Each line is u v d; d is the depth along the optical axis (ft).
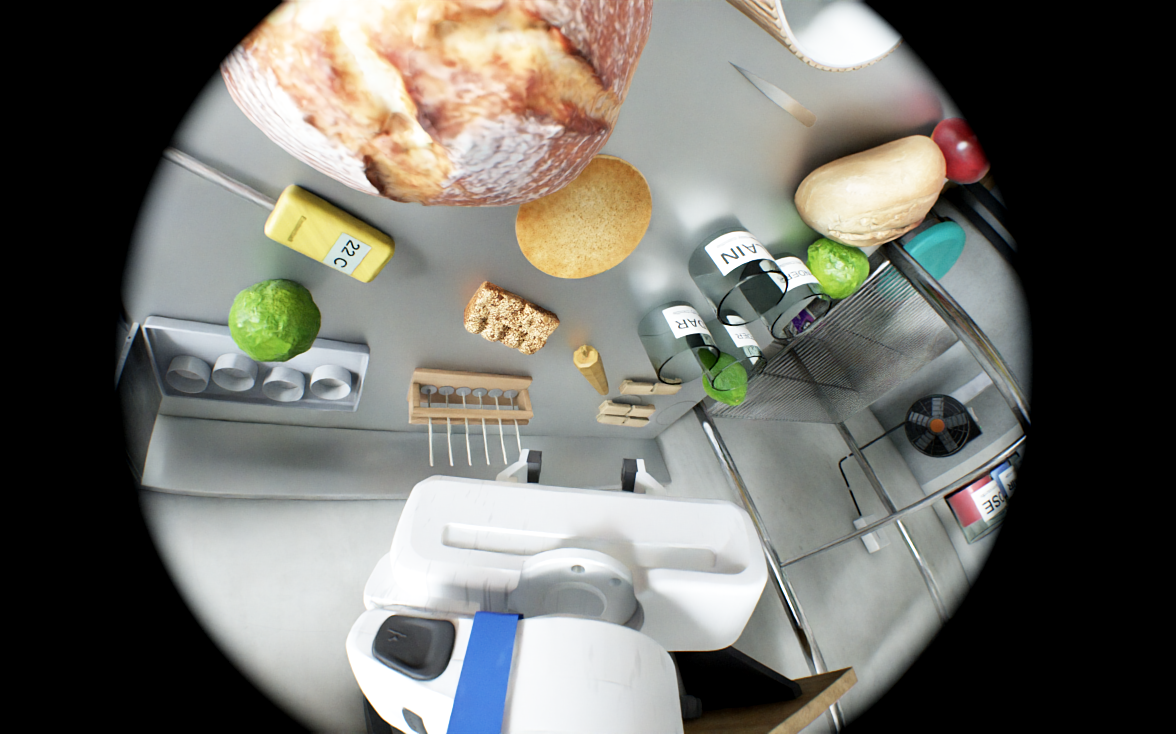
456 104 0.483
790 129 1.016
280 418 1.455
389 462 1.617
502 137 0.554
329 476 1.462
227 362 1.106
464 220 1.016
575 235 1.127
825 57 0.546
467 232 1.046
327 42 0.392
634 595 0.608
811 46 0.567
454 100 0.478
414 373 1.414
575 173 0.782
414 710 0.416
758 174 1.115
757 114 0.963
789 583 1.824
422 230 1.008
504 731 0.346
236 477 1.285
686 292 1.460
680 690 1.616
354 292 1.102
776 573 1.858
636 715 0.368
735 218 1.231
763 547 1.939
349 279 1.064
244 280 0.970
